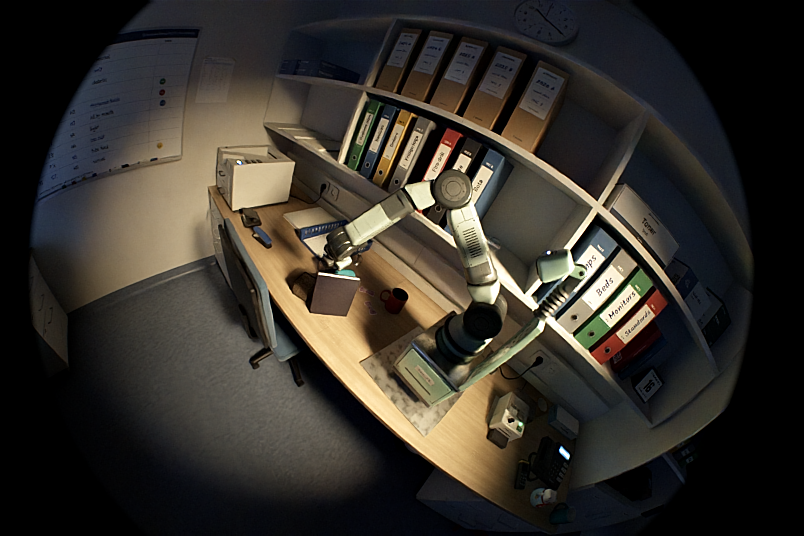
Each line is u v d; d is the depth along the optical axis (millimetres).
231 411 946
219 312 1367
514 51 403
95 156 387
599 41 314
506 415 704
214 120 947
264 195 1211
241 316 891
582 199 465
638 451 351
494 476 560
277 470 816
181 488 451
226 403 965
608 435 588
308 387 1283
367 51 932
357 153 865
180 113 727
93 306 689
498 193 845
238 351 1241
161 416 673
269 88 1072
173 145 818
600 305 496
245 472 725
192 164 1016
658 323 517
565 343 843
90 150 337
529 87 435
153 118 601
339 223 1363
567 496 511
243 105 1029
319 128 1344
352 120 812
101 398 439
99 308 743
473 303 601
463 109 623
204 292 1410
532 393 937
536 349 900
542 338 914
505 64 441
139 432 511
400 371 712
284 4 631
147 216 915
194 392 900
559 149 645
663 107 269
